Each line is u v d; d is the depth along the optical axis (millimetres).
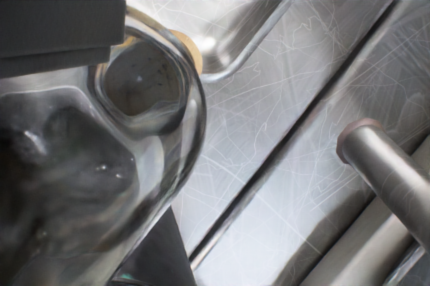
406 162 384
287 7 362
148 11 362
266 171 436
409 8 404
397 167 381
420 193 356
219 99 400
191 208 432
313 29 394
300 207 455
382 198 386
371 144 409
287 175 439
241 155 423
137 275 202
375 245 448
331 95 420
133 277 200
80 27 57
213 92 397
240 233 452
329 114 425
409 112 441
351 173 452
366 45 412
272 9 362
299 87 410
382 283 466
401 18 406
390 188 376
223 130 411
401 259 449
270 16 362
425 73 429
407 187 365
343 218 469
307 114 427
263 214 449
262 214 449
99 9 60
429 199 350
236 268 466
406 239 452
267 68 399
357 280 459
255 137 419
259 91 405
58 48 54
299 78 407
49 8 52
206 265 458
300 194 449
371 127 428
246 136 417
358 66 414
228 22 377
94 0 58
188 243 445
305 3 385
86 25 58
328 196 456
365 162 405
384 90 427
